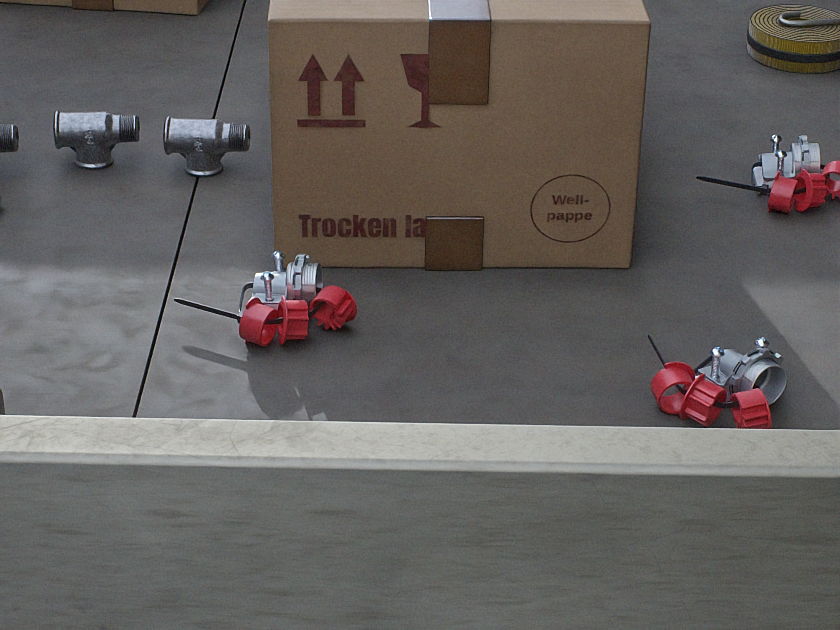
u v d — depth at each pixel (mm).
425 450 571
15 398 1319
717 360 1315
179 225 1557
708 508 572
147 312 1429
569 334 1409
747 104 1800
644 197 1617
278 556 584
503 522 576
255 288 1419
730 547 580
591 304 1450
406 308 1440
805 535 578
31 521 578
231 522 577
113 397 1322
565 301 1454
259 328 1365
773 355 1309
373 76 1407
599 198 1466
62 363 1361
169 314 1426
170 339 1394
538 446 574
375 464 566
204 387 1336
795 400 1333
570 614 595
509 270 1497
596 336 1407
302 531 579
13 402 1314
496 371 1361
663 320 1430
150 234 1542
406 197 1461
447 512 574
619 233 1483
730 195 1623
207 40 1923
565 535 578
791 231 1565
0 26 1951
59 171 1645
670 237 1552
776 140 1642
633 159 1448
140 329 1406
